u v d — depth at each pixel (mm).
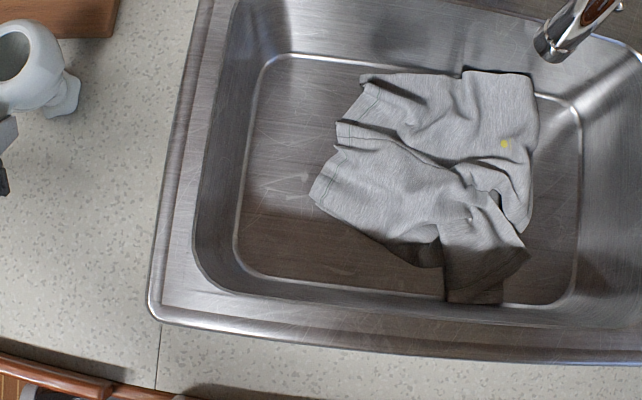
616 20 531
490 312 571
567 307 635
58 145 504
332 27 620
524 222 665
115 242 491
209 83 511
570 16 257
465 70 674
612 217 592
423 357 480
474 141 681
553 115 692
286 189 673
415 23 584
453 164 676
